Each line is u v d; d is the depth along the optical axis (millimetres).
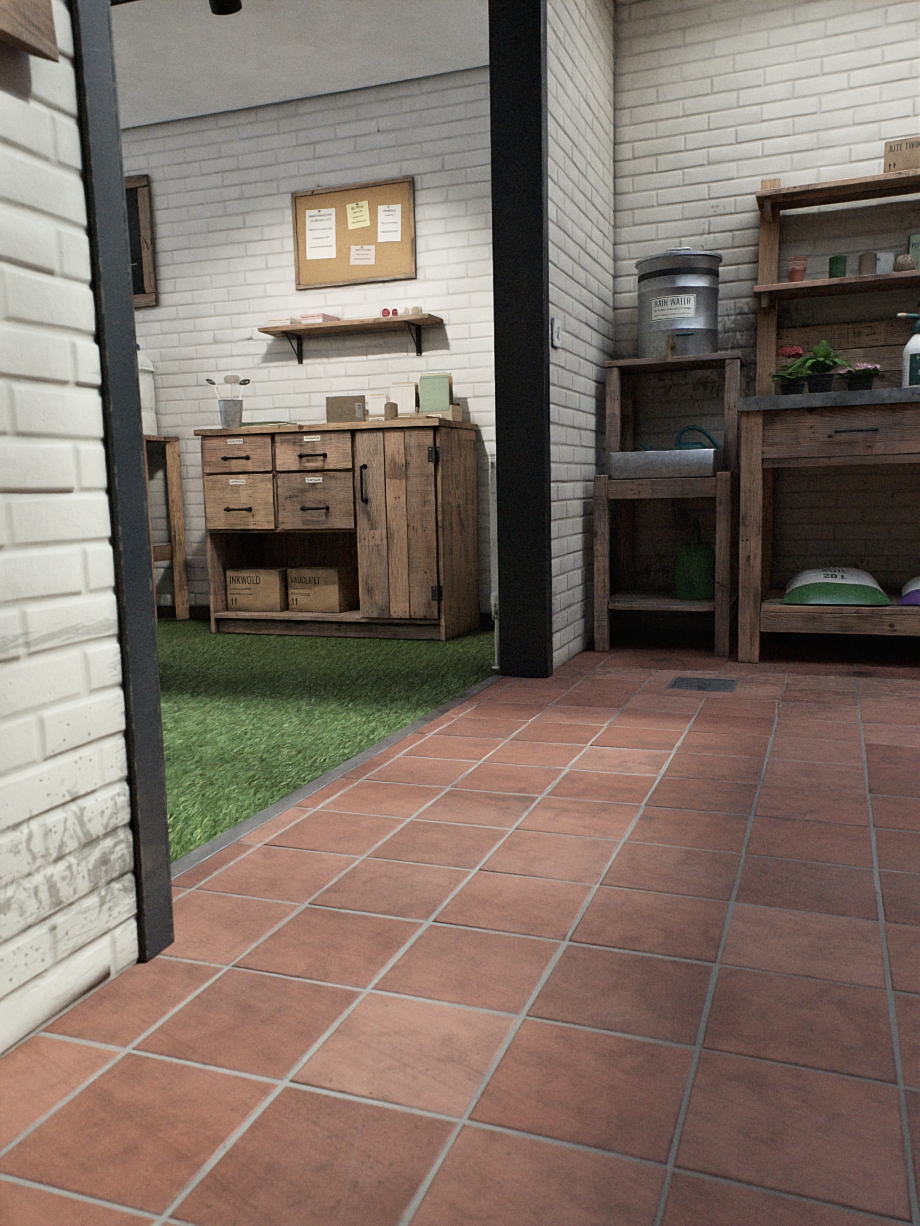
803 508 3967
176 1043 1167
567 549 3504
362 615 4208
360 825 1889
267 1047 1151
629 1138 980
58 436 1203
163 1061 1131
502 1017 1202
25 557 1155
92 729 1263
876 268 3673
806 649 3706
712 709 2771
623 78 3995
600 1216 879
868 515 3885
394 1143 981
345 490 4140
